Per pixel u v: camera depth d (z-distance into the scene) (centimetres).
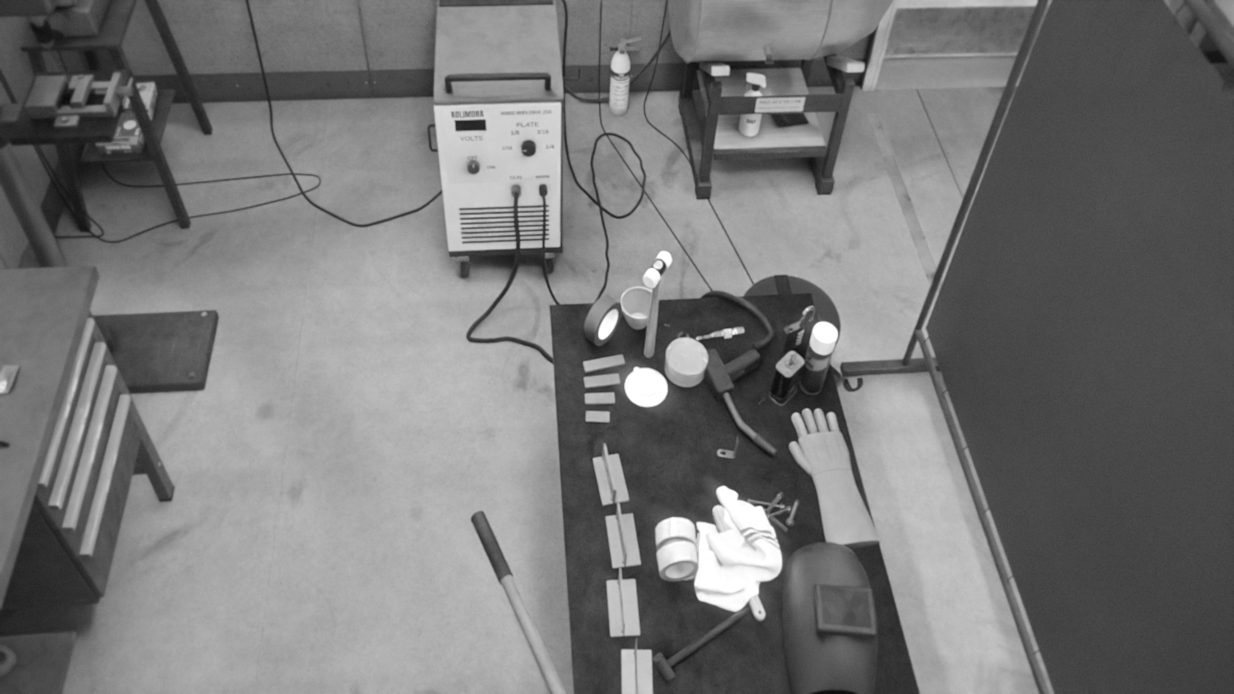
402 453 345.8
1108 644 241.7
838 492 235.5
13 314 256.7
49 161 397.7
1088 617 250.5
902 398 369.8
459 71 343.1
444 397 360.8
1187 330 208.6
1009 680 306.7
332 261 398.0
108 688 292.9
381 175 429.1
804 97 397.3
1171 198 212.8
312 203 415.2
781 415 252.2
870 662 203.7
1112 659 240.1
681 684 209.6
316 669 299.1
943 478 349.6
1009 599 288.7
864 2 370.8
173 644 301.7
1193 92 204.4
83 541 259.9
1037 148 266.4
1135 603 230.7
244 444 345.1
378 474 340.4
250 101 455.9
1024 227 275.1
